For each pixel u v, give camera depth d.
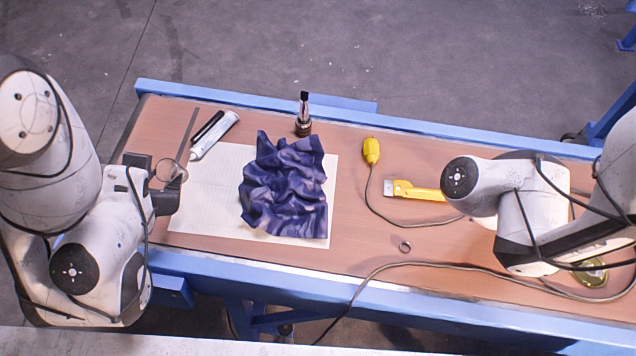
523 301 0.921
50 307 0.672
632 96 1.729
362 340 1.645
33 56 2.288
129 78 2.243
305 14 2.555
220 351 0.813
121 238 0.662
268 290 0.930
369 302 0.901
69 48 2.329
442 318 0.908
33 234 0.578
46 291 0.671
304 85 2.276
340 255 0.953
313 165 1.048
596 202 0.521
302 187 0.984
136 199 0.715
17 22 2.409
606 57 2.493
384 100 2.250
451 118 2.211
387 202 1.025
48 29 2.393
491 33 2.549
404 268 0.945
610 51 2.520
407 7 2.631
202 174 1.039
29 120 0.382
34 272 0.651
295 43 2.430
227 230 0.970
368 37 2.482
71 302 0.670
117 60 2.302
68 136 0.511
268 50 2.392
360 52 2.419
